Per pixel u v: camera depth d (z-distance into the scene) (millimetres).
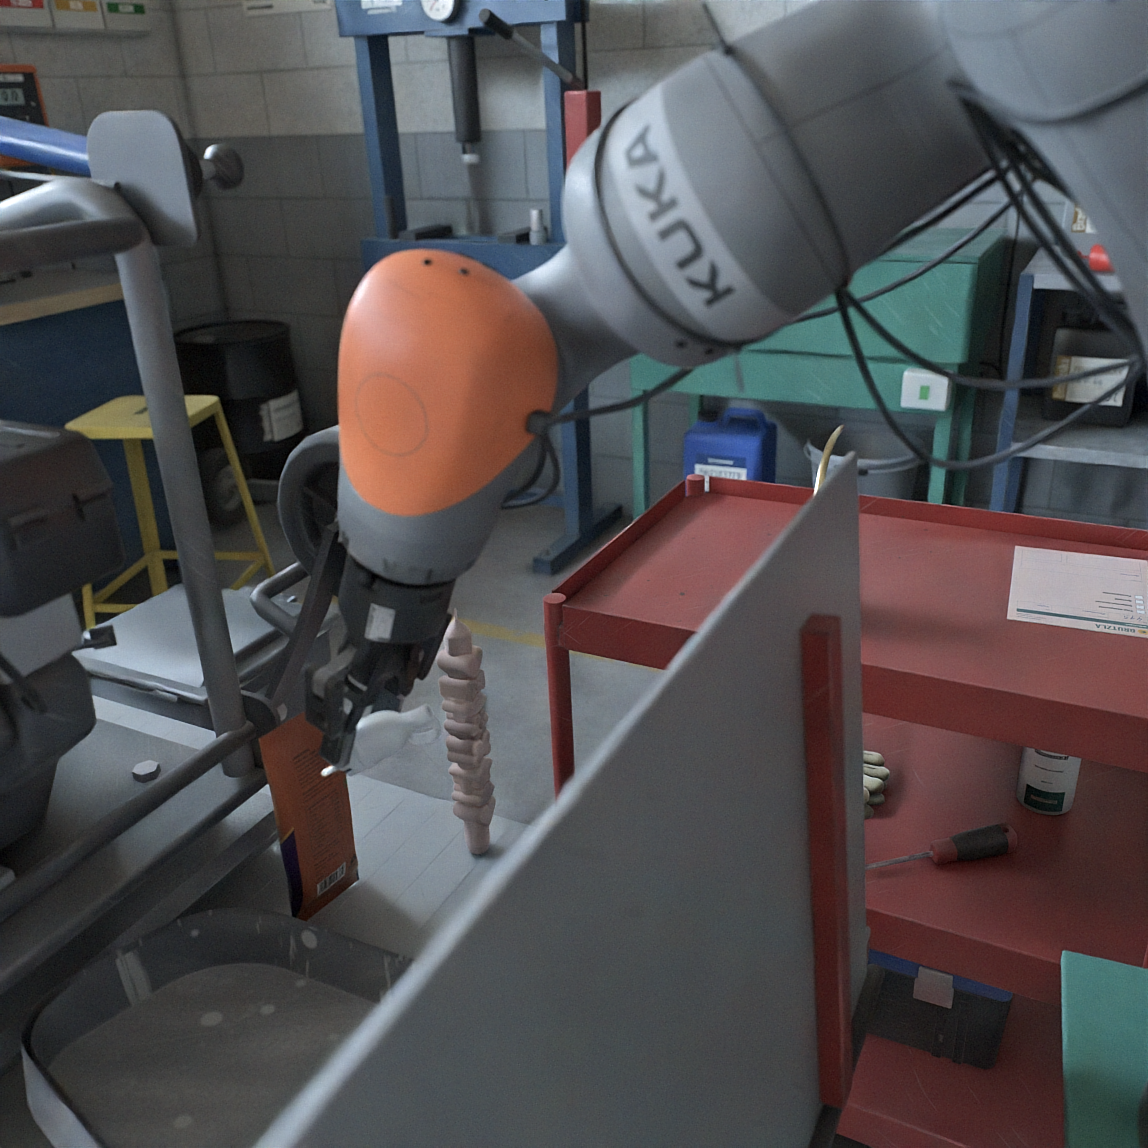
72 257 664
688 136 478
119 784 878
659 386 622
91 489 646
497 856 971
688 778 446
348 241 3605
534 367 601
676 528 1407
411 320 569
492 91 3157
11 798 743
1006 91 415
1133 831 1255
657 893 425
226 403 3579
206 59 3581
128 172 709
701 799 463
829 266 505
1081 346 2445
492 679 2557
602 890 378
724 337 531
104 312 2697
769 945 577
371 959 798
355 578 689
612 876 385
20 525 606
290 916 834
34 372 2549
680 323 518
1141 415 2574
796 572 569
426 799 1054
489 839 975
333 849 886
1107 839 1244
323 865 881
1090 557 1270
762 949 566
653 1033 433
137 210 719
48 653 686
